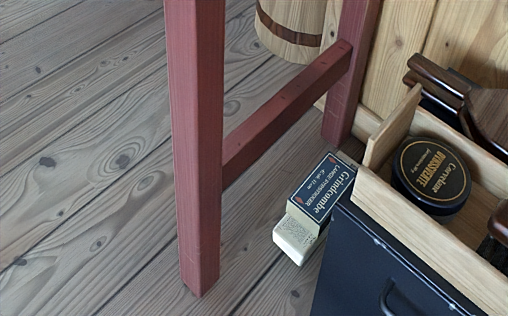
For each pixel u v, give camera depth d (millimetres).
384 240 512
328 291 612
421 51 771
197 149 532
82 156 850
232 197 818
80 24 1076
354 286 570
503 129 577
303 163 874
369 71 853
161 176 835
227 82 992
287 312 701
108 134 885
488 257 498
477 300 470
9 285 698
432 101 644
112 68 995
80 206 787
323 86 749
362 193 523
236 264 742
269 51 1062
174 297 703
